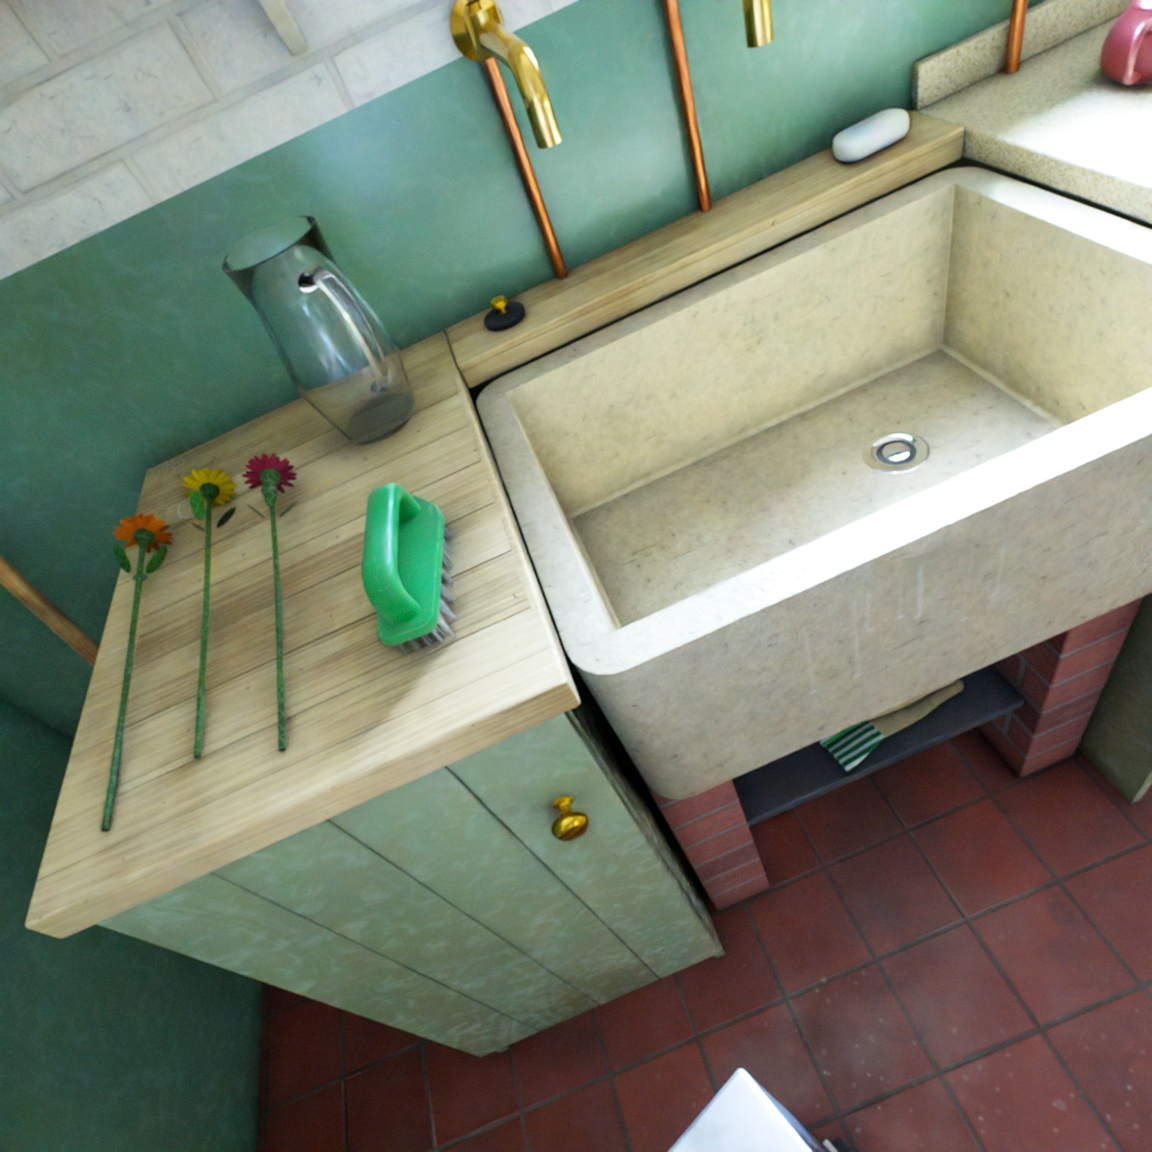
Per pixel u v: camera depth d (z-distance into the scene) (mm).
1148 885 1042
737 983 1127
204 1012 1212
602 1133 1058
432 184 796
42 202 709
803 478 887
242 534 746
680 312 826
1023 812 1153
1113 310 684
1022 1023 988
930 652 644
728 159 869
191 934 603
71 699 1141
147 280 780
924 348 961
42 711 1141
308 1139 1178
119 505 945
